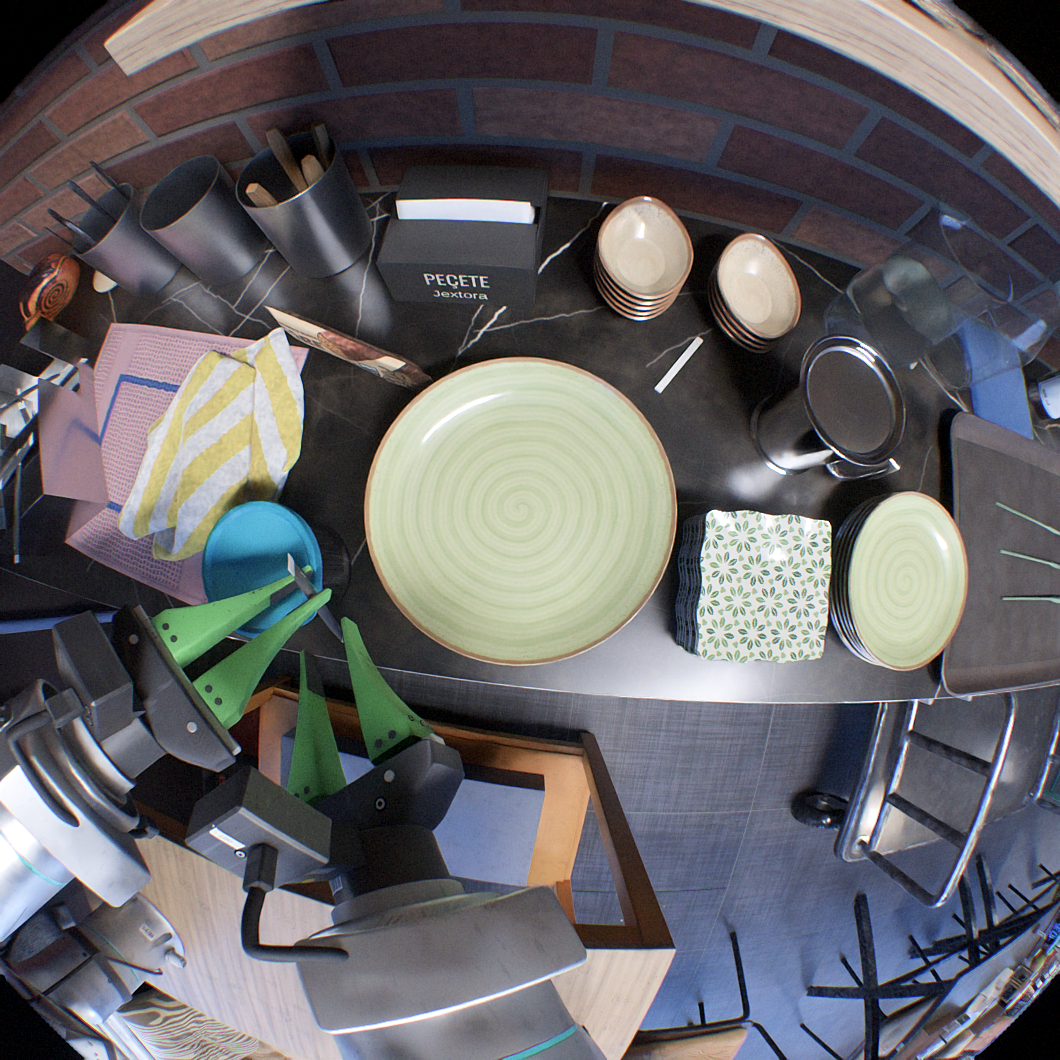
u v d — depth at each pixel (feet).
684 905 4.193
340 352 1.313
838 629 1.340
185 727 0.693
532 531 1.242
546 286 1.462
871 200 1.089
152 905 1.418
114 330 1.457
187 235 1.125
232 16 0.210
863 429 1.062
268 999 1.411
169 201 1.154
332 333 1.259
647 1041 2.690
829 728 4.287
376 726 0.762
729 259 1.301
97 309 1.473
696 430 1.440
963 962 3.987
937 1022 1.668
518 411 1.252
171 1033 1.644
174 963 1.284
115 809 0.530
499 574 1.237
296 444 1.377
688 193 1.341
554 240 1.471
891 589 1.279
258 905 0.376
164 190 1.099
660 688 1.403
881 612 1.276
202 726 0.710
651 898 1.814
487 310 1.458
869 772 3.328
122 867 0.477
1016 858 4.116
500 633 1.204
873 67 0.224
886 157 0.879
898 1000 3.990
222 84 0.806
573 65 0.872
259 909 0.374
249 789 0.458
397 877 0.562
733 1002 4.092
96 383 1.446
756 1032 4.039
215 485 1.286
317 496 1.430
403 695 4.313
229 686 0.783
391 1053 0.322
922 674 1.400
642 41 0.753
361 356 1.276
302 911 1.447
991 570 1.402
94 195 1.118
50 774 0.409
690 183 1.289
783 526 1.214
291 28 0.662
